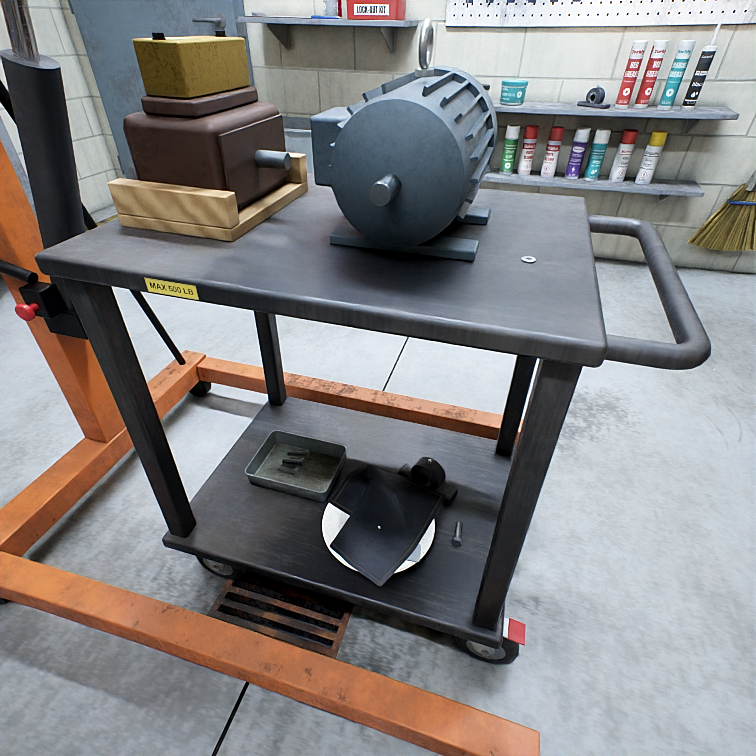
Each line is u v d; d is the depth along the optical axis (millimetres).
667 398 1654
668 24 2016
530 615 1049
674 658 988
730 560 1166
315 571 920
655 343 488
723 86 2086
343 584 899
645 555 1171
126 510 1258
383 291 540
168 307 2130
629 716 907
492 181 2367
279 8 2392
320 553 950
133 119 627
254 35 2492
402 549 919
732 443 1484
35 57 720
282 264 596
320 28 2387
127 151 3030
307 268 587
